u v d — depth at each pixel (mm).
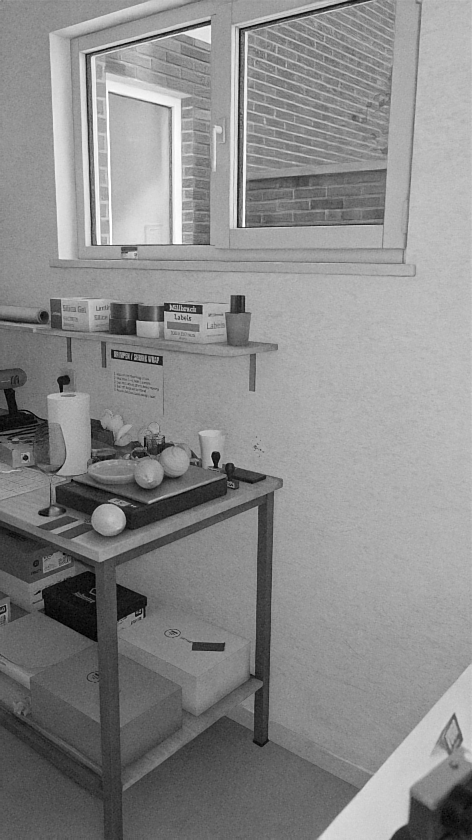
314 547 2038
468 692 1212
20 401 2889
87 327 2251
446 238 1643
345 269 1798
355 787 2069
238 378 2119
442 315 1679
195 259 2265
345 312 1847
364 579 1945
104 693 1661
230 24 2007
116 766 1711
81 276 2512
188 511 1785
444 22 1567
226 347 1900
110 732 1677
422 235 1679
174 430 2333
